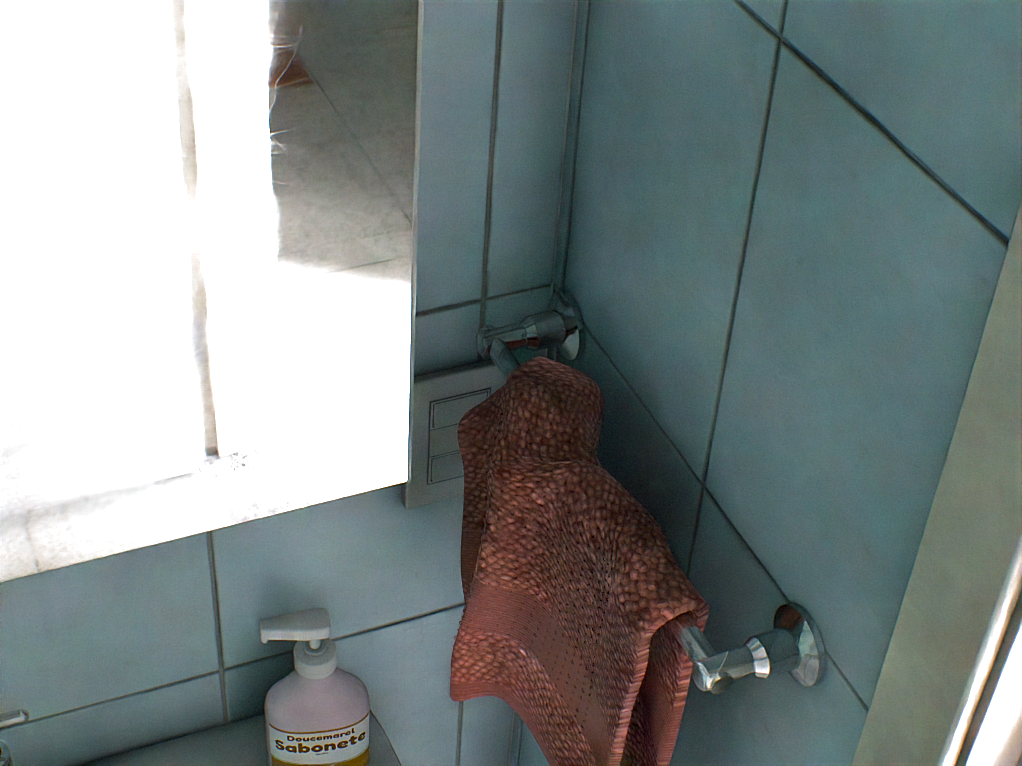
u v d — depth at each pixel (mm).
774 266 869
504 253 1120
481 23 1000
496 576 1076
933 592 771
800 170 825
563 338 1131
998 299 679
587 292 1104
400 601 1296
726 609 1012
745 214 886
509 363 1096
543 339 1124
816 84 794
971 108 686
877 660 856
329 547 1226
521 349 1182
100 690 1220
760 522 946
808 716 941
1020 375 676
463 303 1135
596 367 1118
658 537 972
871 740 855
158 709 1259
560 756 1107
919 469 783
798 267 847
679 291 978
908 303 762
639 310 1035
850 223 793
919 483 785
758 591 967
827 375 843
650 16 935
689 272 961
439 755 1444
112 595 1165
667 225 974
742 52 851
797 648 913
